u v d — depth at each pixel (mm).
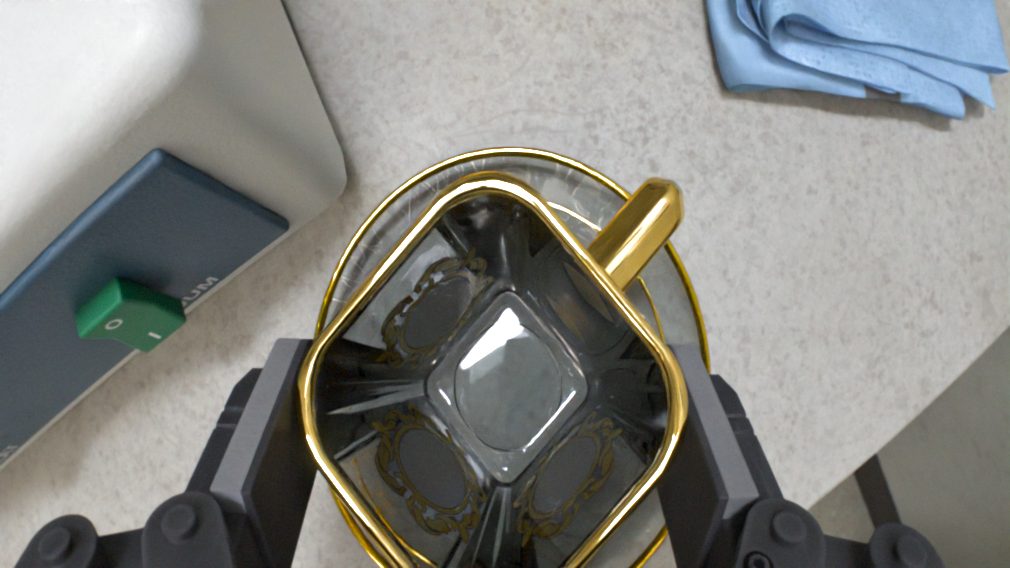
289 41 154
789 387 169
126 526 178
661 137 177
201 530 68
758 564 67
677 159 176
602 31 180
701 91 177
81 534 65
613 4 181
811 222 172
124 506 178
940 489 714
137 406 180
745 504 78
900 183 171
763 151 174
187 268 134
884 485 884
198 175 107
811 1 150
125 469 179
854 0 159
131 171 93
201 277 143
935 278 168
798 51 158
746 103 176
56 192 85
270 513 83
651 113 177
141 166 93
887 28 157
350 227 180
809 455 167
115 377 182
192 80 87
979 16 162
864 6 159
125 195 94
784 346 170
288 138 124
